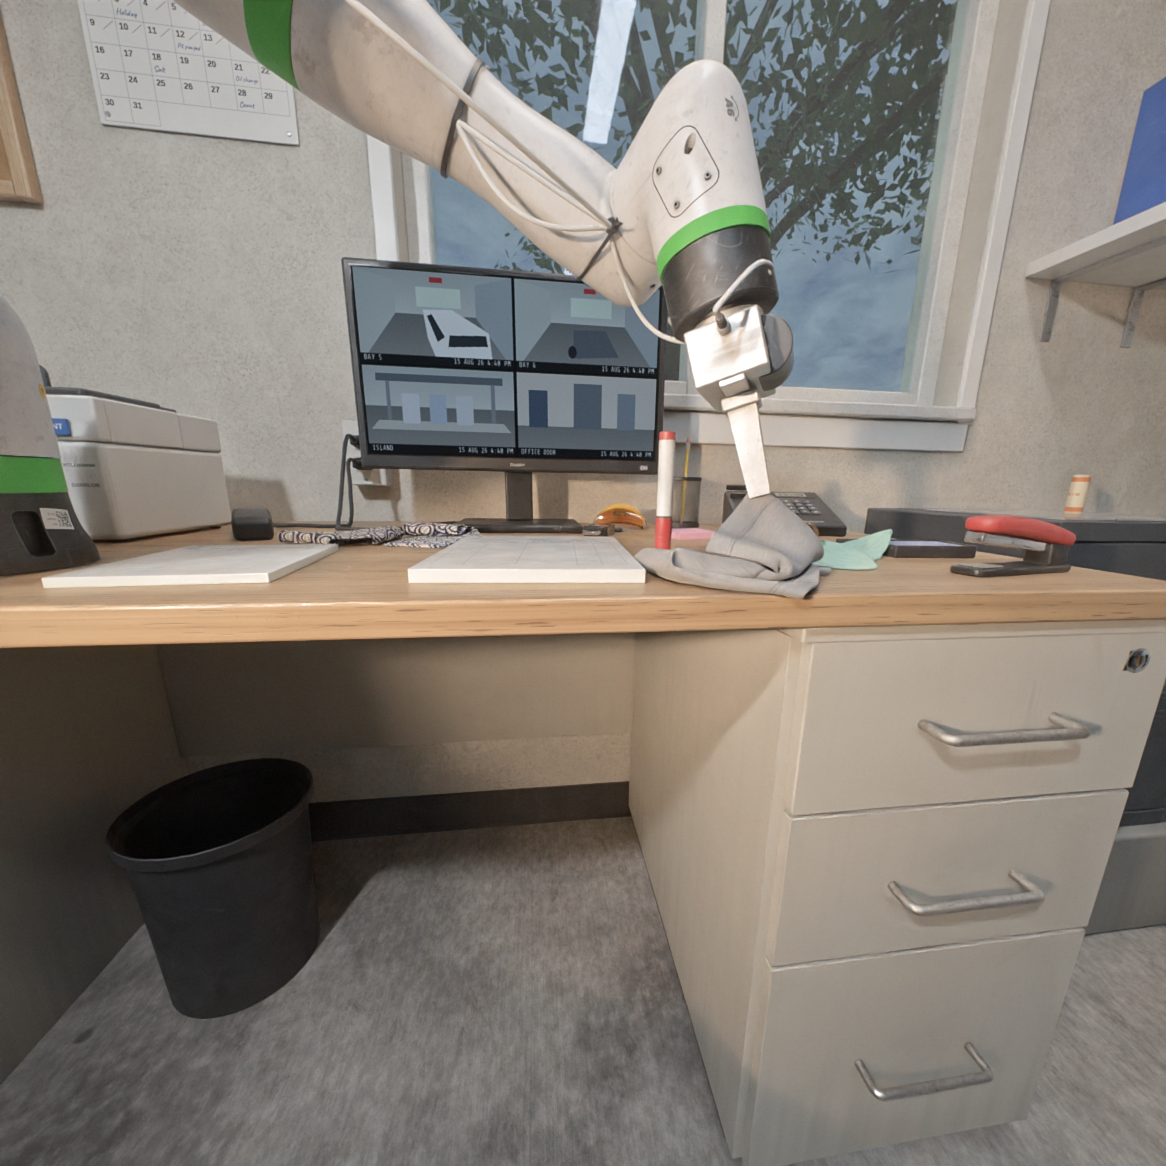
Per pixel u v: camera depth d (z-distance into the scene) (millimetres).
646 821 1050
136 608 330
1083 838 526
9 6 764
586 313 826
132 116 811
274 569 420
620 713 1174
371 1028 775
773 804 480
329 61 422
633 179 458
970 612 424
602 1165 624
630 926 962
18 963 720
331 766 1137
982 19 1018
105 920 864
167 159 835
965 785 485
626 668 1148
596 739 1218
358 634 355
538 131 479
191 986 763
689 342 430
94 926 843
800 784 456
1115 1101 700
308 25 406
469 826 1221
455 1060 734
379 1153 632
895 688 445
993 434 1171
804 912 495
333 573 451
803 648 436
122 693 908
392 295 780
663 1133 656
